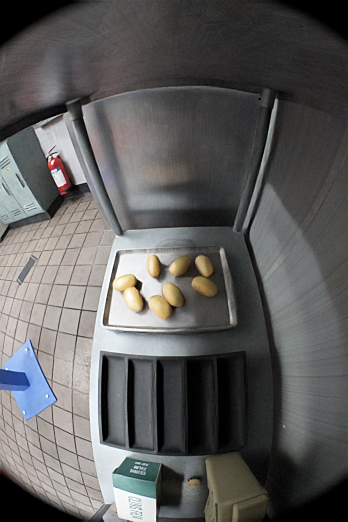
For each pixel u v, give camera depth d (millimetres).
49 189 1233
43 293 857
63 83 95
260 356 444
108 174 612
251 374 412
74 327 740
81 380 572
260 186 588
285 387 351
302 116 228
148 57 95
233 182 661
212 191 708
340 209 215
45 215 1288
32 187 988
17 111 89
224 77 227
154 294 556
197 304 529
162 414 297
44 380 521
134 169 605
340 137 148
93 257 1014
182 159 577
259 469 156
